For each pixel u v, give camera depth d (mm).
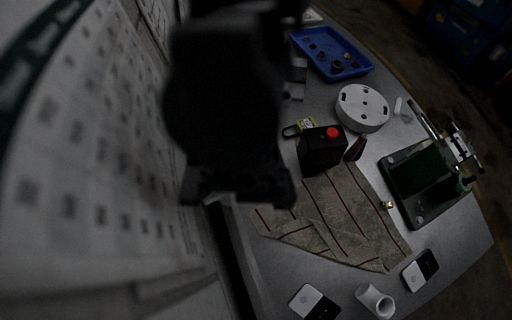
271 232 399
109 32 136
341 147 339
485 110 1457
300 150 398
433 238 354
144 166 160
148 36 275
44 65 63
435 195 366
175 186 221
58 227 59
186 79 72
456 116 1454
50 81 68
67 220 65
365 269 347
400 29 2102
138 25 242
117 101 138
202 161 98
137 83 187
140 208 133
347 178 436
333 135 330
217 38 61
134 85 178
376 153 455
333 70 554
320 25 704
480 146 1297
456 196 311
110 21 139
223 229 428
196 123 84
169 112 82
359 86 494
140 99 187
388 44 1940
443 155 292
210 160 96
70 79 84
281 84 93
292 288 357
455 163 283
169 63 68
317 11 764
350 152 444
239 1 100
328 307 321
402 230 374
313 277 361
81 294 60
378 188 420
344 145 335
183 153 96
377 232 380
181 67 69
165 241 151
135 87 179
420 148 371
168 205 184
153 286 116
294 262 378
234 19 61
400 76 1698
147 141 180
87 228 76
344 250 370
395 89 535
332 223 401
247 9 75
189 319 139
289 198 187
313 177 445
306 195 428
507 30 988
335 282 352
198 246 223
